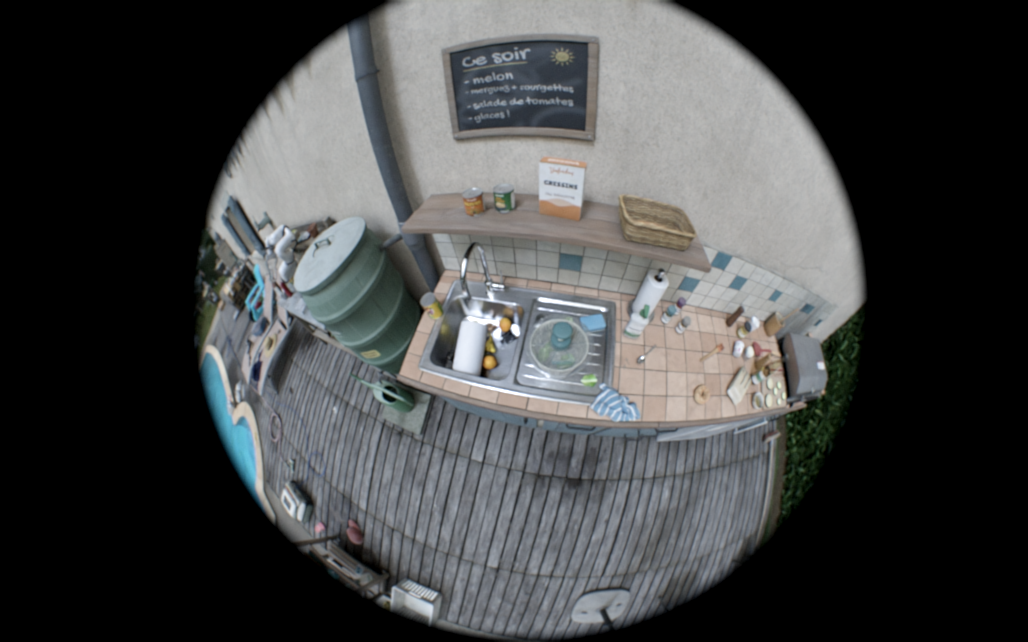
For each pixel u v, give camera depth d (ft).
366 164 2.462
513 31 0.983
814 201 1.041
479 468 4.634
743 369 2.598
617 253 3.101
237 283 6.908
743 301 3.050
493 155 2.353
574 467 4.614
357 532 2.680
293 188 2.685
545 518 3.824
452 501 4.043
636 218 2.403
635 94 1.389
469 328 3.387
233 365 5.048
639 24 0.651
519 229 2.316
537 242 3.257
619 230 2.303
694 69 0.854
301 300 3.921
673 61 0.887
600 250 3.133
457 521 3.694
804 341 2.391
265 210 3.199
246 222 3.398
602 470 4.499
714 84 0.879
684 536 2.752
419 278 4.687
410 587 1.872
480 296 3.750
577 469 4.577
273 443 3.609
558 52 1.158
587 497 4.192
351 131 1.919
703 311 3.466
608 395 2.732
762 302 2.873
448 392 2.900
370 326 3.187
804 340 2.404
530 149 2.230
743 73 0.555
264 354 4.822
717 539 2.235
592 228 2.313
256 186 2.346
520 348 3.244
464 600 1.900
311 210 3.279
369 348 3.462
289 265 3.034
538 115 1.837
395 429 5.124
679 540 2.712
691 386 2.757
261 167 1.904
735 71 0.598
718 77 0.781
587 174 2.358
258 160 1.696
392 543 2.865
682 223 2.179
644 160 2.005
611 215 2.461
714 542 2.205
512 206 2.460
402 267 4.480
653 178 2.149
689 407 2.584
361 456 4.421
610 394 2.722
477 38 1.051
